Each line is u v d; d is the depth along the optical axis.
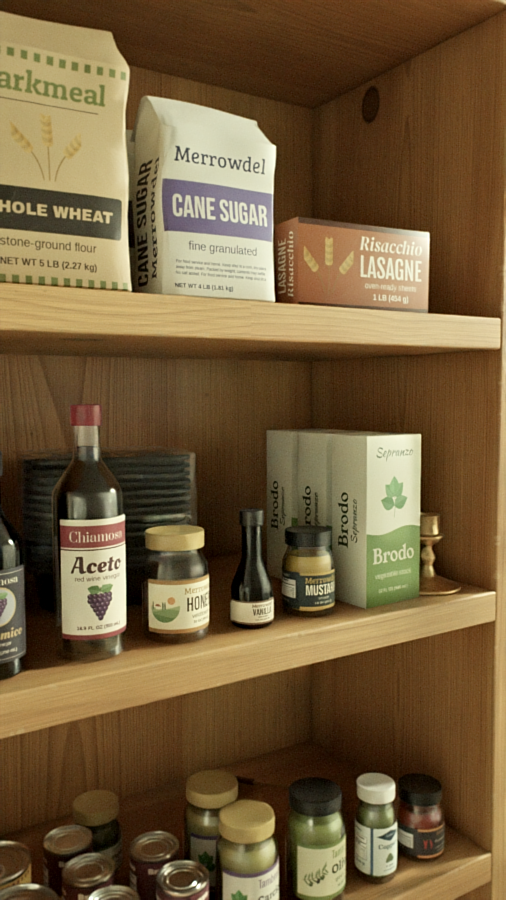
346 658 1.237
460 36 0.987
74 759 1.100
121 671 0.706
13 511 1.031
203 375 1.172
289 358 1.159
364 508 0.891
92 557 0.716
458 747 1.044
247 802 0.888
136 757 1.152
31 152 0.657
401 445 0.915
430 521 0.975
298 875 0.893
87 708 0.690
